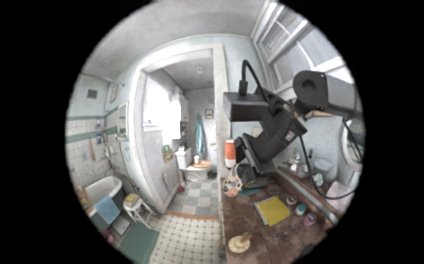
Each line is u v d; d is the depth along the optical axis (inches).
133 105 22.20
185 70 45.82
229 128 23.33
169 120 56.60
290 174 10.43
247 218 9.96
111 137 24.55
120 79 20.01
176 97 55.45
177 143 69.97
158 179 37.83
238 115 3.08
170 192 46.74
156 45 16.52
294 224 4.39
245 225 8.49
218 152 24.31
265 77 20.88
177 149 69.18
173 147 62.06
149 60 19.07
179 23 8.64
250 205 13.09
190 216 33.01
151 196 28.18
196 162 69.81
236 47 19.54
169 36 14.21
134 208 16.27
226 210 12.74
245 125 23.95
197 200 47.26
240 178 9.25
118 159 26.33
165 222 24.91
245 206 13.10
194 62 38.55
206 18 8.37
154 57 18.97
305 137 10.82
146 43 12.23
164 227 21.34
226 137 23.69
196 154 90.01
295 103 4.52
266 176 5.85
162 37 13.25
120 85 20.73
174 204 40.75
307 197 7.01
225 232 7.65
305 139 10.83
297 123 3.64
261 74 21.31
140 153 26.93
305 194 7.89
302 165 10.94
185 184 65.10
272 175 21.75
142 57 18.89
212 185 64.87
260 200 13.78
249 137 7.43
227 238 6.40
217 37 18.53
